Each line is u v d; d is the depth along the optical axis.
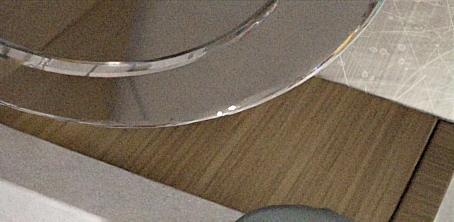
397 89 0.370
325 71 0.376
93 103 0.212
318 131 0.574
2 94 0.219
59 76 0.211
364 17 0.182
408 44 0.359
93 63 0.210
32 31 0.211
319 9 0.184
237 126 0.563
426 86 0.366
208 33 0.198
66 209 0.458
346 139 0.572
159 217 0.463
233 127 0.562
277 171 0.538
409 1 0.350
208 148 0.542
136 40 0.204
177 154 0.533
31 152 0.482
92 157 0.519
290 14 0.186
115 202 0.465
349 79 0.375
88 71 0.209
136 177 0.482
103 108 0.212
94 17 0.204
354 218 0.518
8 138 0.487
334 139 0.570
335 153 0.560
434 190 0.568
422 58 0.360
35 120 0.534
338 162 0.554
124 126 0.214
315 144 0.563
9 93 0.218
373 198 0.534
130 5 0.200
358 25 0.184
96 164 0.484
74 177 0.474
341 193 0.533
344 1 0.181
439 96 0.366
